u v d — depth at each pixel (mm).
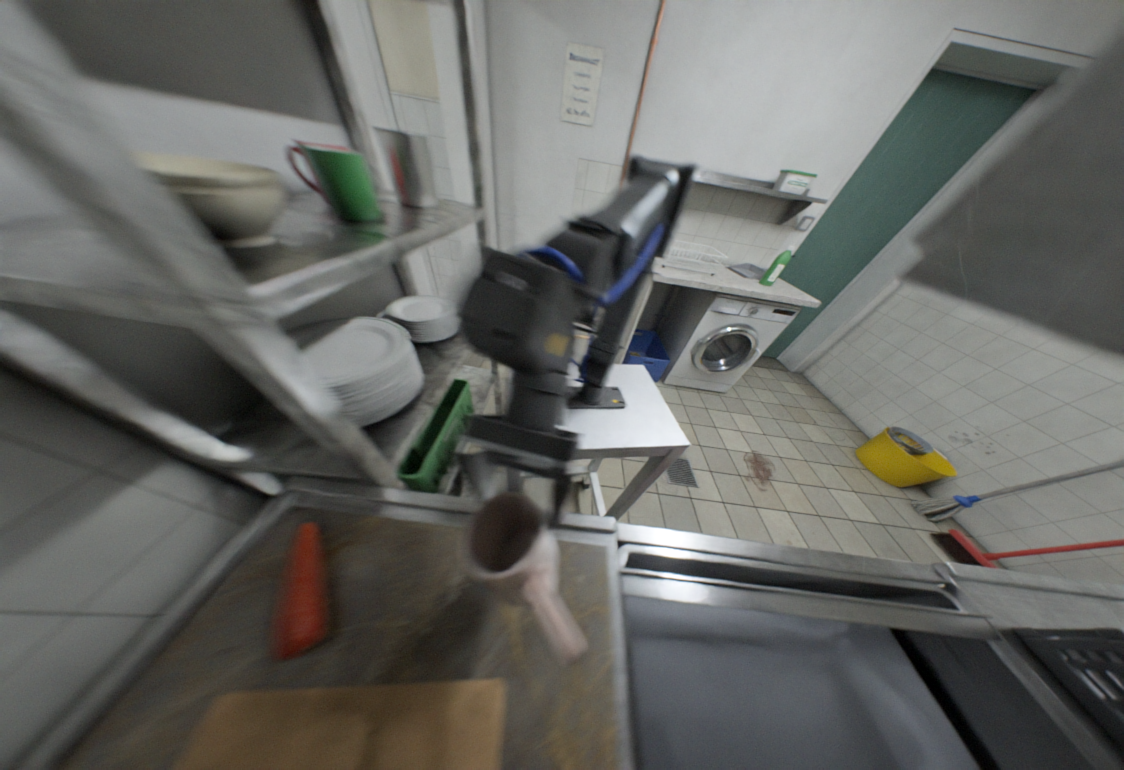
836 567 414
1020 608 401
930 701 397
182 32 361
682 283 1476
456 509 388
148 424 358
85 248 238
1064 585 427
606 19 1206
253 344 224
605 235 198
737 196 1634
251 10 426
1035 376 1336
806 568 414
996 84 1388
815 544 1296
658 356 2191
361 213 419
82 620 350
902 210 1802
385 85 1409
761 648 417
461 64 532
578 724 259
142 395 349
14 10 115
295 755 225
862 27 1164
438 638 291
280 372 249
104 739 220
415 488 671
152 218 161
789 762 335
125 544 377
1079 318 68
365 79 652
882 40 1184
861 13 1139
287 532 346
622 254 280
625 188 261
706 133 1446
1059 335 71
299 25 496
